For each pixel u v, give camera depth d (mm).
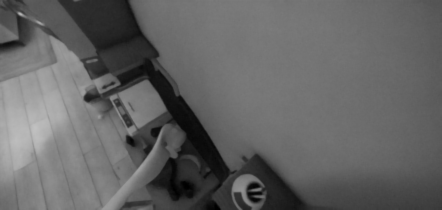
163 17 443
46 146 1671
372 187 193
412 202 164
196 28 327
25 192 1442
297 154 283
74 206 1408
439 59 100
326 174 249
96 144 1712
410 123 129
